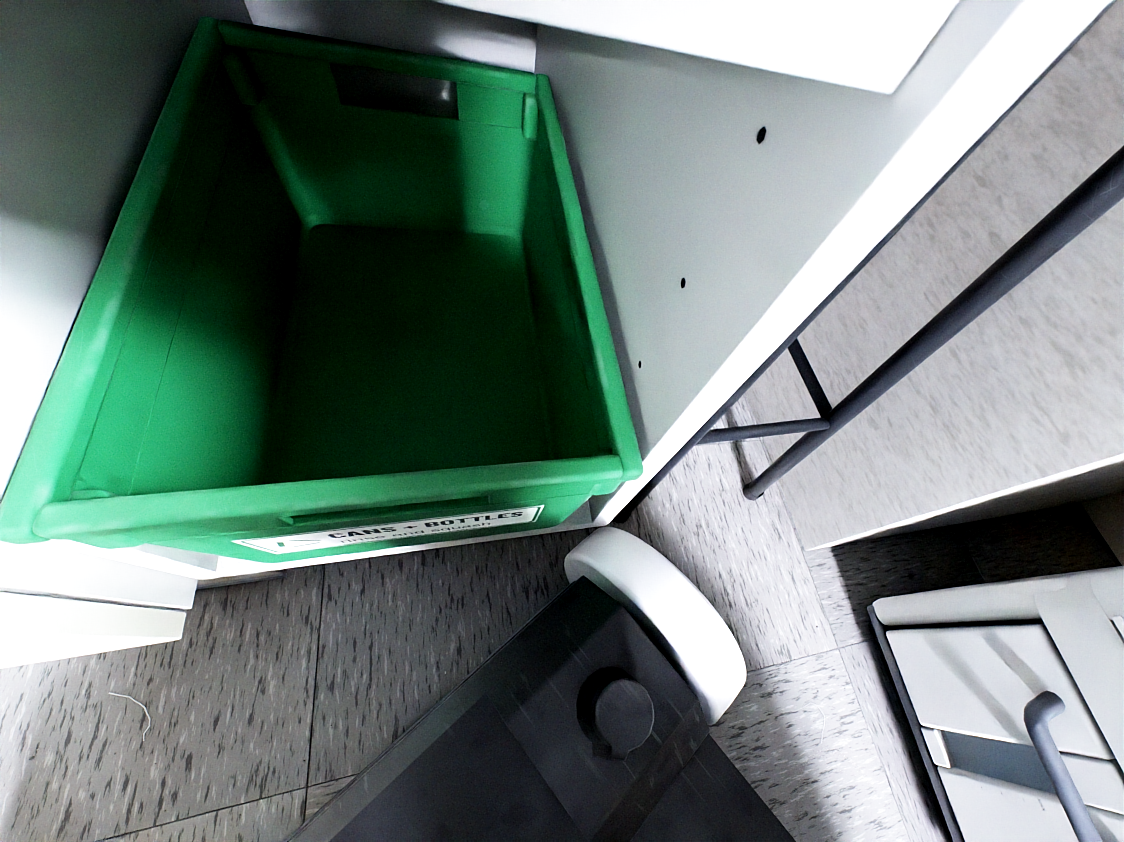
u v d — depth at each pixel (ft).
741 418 2.262
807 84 0.388
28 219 0.622
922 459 1.438
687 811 0.990
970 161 1.245
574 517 1.247
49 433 0.577
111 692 1.262
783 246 0.431
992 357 1.225
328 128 1.279
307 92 1.196
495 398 1.345
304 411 1.192
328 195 1.443
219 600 1.417
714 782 1.027
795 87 0.402
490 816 0.854
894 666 1.693
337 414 1.209
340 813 0.824
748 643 1.744
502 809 0.863
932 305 1.374
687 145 0.596
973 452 1.289
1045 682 1.221
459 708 0.932
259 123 1.223
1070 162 1.042
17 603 0.634
